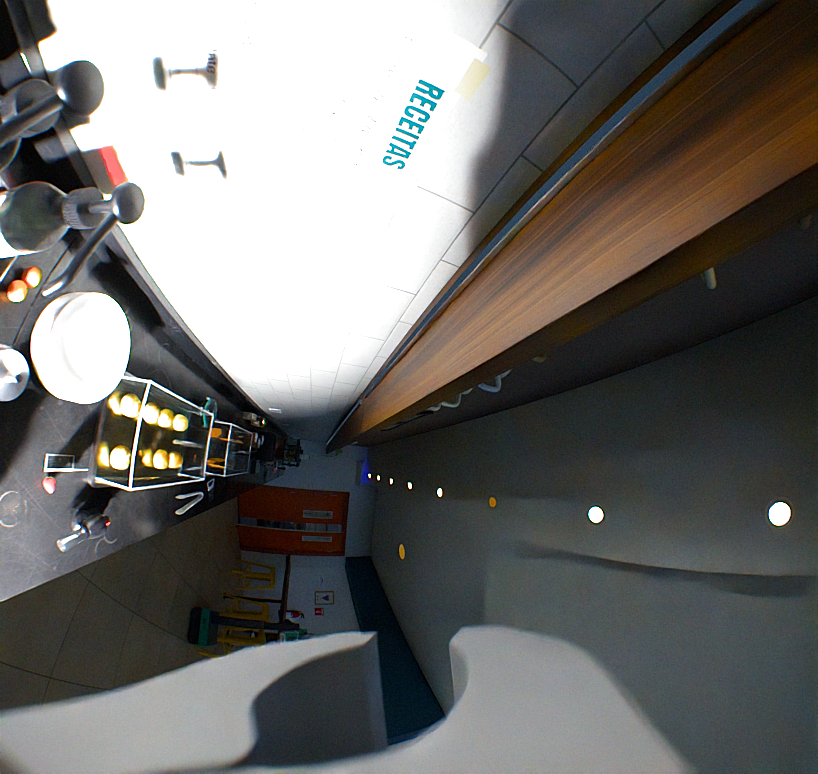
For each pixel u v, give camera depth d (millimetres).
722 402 319
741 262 132
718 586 258
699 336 359
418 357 467
